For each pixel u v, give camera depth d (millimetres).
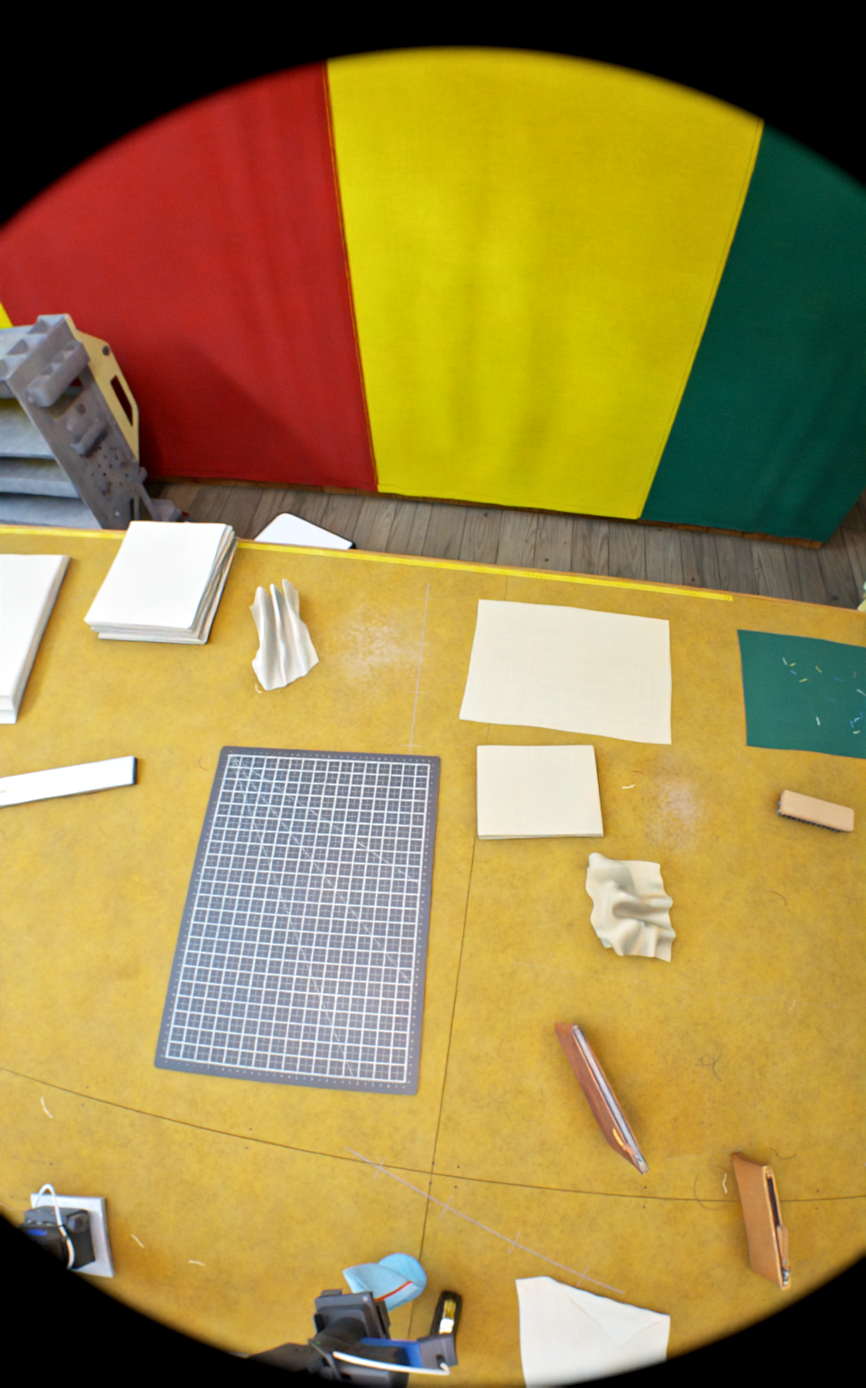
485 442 2248
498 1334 741
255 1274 776
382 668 1270
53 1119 866
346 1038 941
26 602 1296
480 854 1086
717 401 1932
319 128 1336
